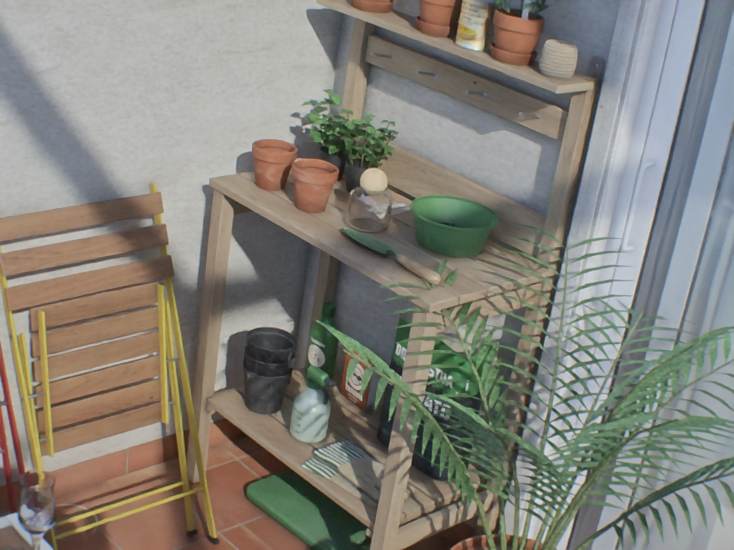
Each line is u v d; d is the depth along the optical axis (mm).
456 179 2912
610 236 2705
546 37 2678
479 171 2895
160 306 2887
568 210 2694
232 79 2979
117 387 3119
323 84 3194
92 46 2667
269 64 3040
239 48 2955
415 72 2948
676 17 2482
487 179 2881
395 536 2739
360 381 3207
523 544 2577
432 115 2975
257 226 3235
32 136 2653
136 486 3212
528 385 2871
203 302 3072
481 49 2654
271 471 3377
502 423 2565
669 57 2513
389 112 3082
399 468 2641
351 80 3096
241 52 2964
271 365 3052
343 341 2250
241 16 2919
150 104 2840
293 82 3119
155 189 2918
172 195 2995
